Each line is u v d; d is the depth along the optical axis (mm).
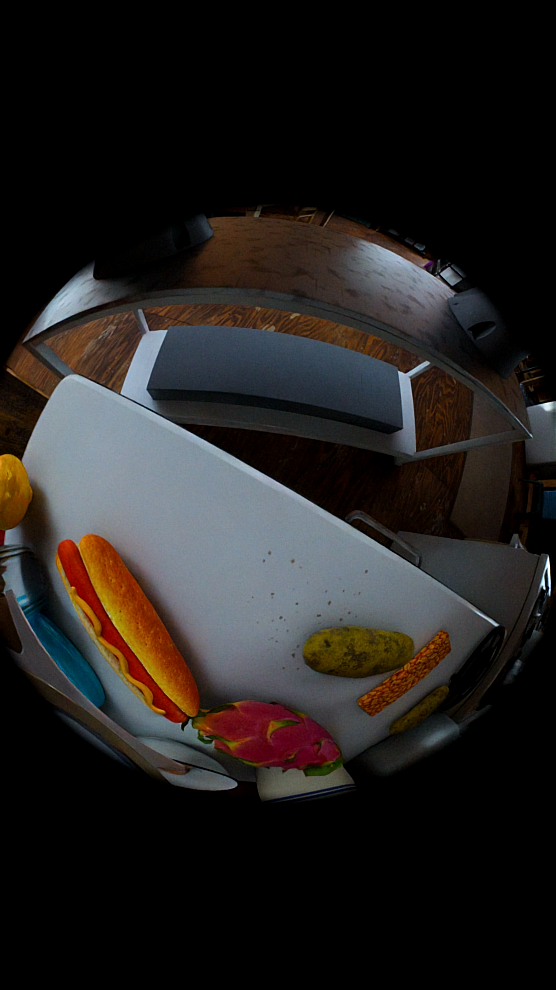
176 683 128
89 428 155
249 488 175
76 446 153
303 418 882
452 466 1260
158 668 124
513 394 318
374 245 261
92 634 115
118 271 172
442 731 148
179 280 204
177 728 163
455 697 234
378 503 1168
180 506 168
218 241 207
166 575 166
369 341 1173
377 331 272
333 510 1132
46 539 148
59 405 148
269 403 810
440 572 759
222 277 213
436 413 1243
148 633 129
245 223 212
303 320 1111
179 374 716
